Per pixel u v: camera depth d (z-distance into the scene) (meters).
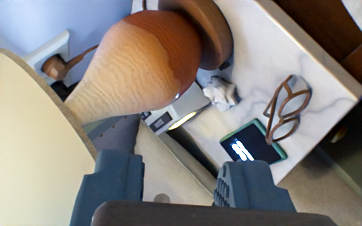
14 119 0.624
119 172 0.132
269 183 0.135
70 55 1.020
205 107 0.986
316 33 0.724
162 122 0.973
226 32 0.783
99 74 0.742
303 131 0.800
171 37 0.748
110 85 0.738
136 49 0.734
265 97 0.823
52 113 0.631
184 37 0.760
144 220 0.072
